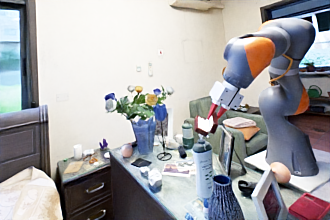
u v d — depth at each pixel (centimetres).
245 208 67.0
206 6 286.6
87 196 137.5
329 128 308.7
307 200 65.6
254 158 108.2
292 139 93.0
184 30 274.0
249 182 74.4
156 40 241.8
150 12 242.0
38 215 94.8
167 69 246.2
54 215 103.2
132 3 227.8
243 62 62.5
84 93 182.5
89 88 185.8
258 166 100.0
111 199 147.1
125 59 212.7
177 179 87.7
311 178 86.4
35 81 159.9
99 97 190.3
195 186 81.6
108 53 201.9
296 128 96.1
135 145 124.4
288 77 90.1
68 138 169.6
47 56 168.2
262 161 104.3
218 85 68.3
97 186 142.3
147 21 237.4
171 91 131.8
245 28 299.5
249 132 200.7
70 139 170.4
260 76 281.5
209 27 309.0
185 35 273.9
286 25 83.1
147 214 82.5
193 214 66.3
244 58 62.3
